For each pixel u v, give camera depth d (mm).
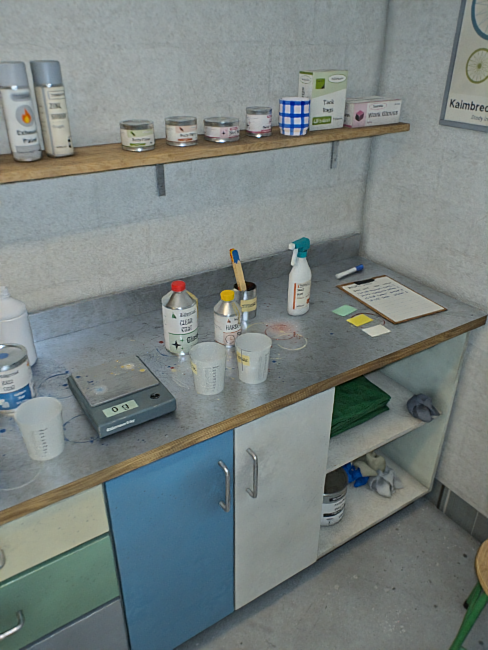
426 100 1733
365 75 1825
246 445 1360
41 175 1203
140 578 1352
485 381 1826
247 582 1635
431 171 1786
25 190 1388
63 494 1090
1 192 1360
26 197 1397
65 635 1288
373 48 1797
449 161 1720
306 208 1930
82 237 1522
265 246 1900
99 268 1590
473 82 1577
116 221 1557
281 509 1570
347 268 2041
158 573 1382
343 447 1779
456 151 1690
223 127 1453
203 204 1691
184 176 1615
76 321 1600
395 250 2009
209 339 1576
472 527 2055
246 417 1297
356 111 1662
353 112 1658
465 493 2039
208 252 1778
